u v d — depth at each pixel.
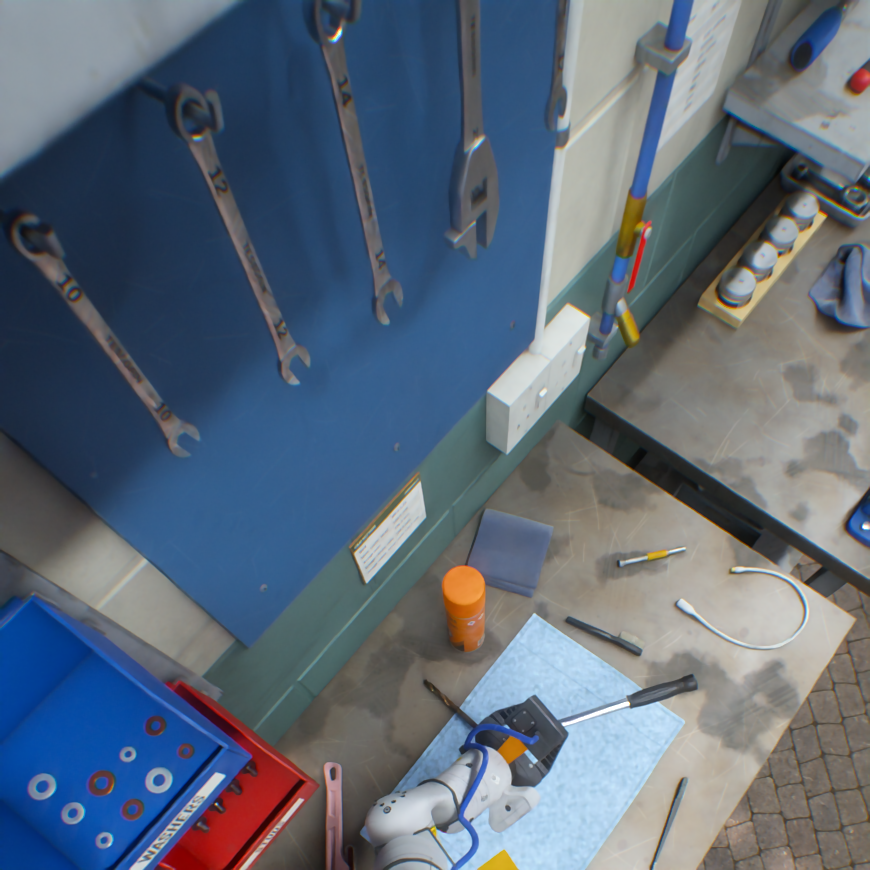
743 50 0.839
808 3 0.924
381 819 0.574
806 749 1.923
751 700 1.012
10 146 0.110
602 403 1.150
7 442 0.358
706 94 0.825
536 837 0.941
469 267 0.577
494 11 0.421
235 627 0.623
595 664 1.014
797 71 0.858
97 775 0.458
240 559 0.561
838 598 2.058
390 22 0.364
